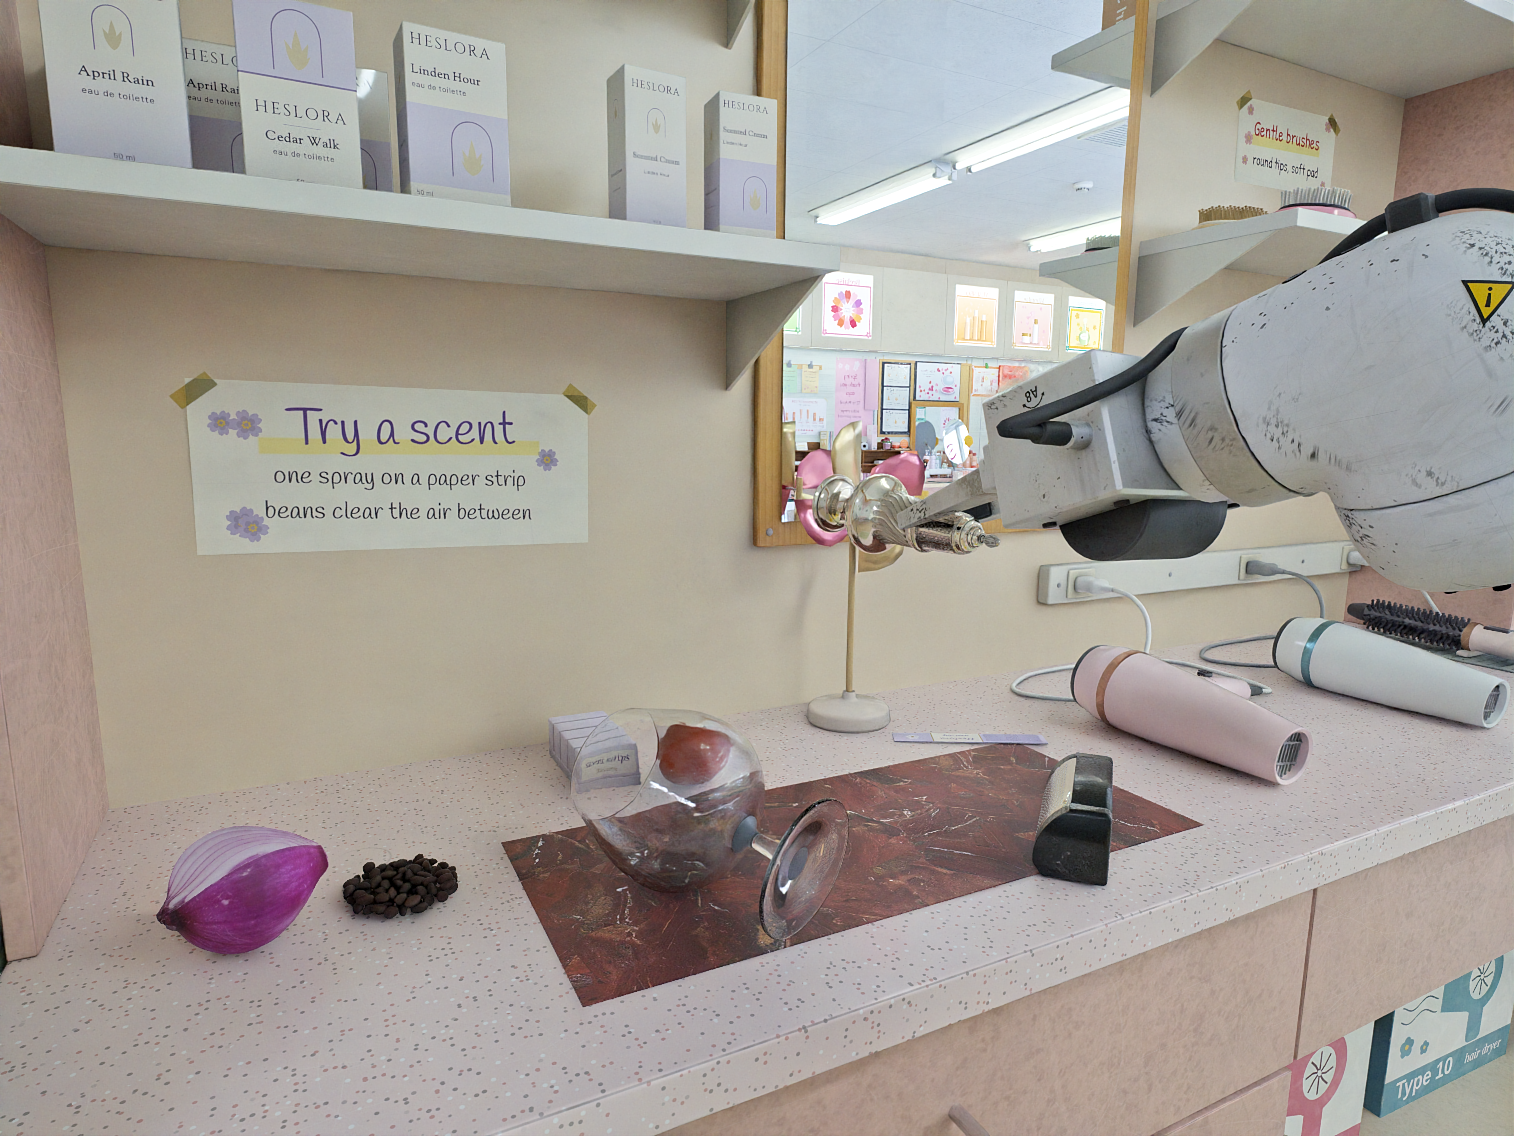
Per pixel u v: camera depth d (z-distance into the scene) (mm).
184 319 643
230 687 691
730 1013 440
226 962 477
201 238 571
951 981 471
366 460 711
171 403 647
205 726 687
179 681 675
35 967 472
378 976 467
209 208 491
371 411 707
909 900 544
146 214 507
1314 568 1291
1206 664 1112
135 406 637
